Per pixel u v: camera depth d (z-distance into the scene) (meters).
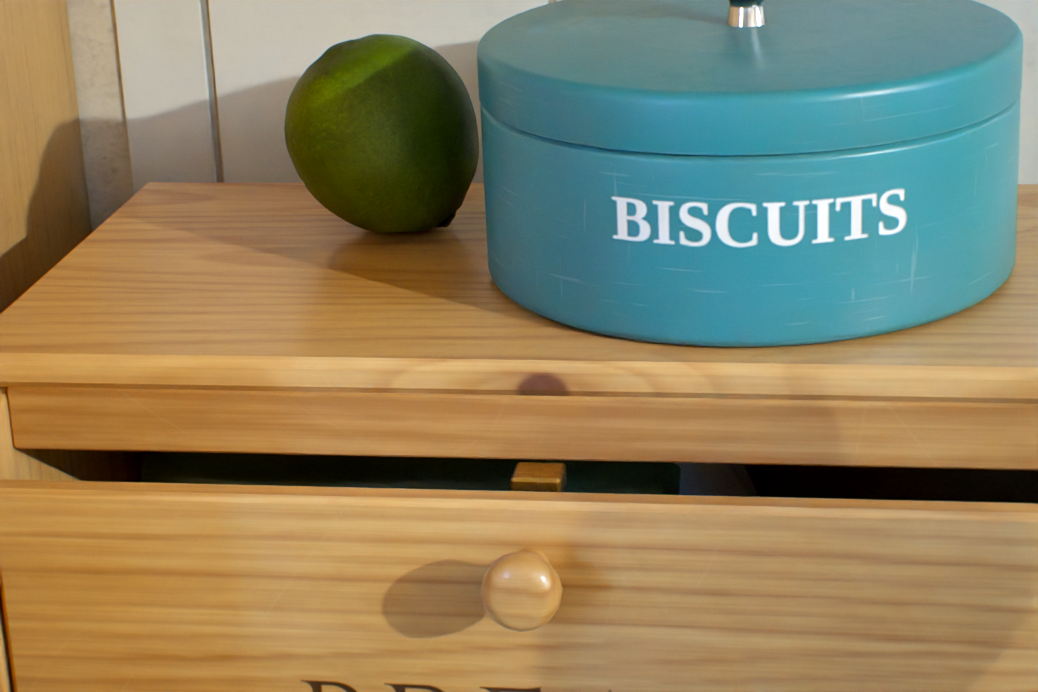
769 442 0.715
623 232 0.716
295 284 0.801
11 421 0.754
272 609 0.729
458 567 0.714
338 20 0.959
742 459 0.718
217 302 0.786
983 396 0.697
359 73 0.815
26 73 0.936
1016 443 0.702
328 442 0.738
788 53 0.729
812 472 0.931
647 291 0.719
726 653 0.710
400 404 0.730
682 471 0.831
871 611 0.697
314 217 0.879
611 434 0.722
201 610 0.734
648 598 0.708
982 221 0.736
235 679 0.740
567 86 0.714
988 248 0.743
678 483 0.826
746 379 0.707
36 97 0.947
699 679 0.714
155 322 0.769
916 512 0.686
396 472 0.834
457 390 0.724
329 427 0.736
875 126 0.698
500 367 0.719
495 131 0.755
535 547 0.707
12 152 0.924
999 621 0.692
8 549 0.737
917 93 0.700
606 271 0.724
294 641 0.732
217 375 0.734
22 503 0.730
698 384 0.710
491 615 0.691
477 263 0.816
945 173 0.716
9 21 0.918
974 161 0.725
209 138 0.987
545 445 0.727
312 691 0.738
